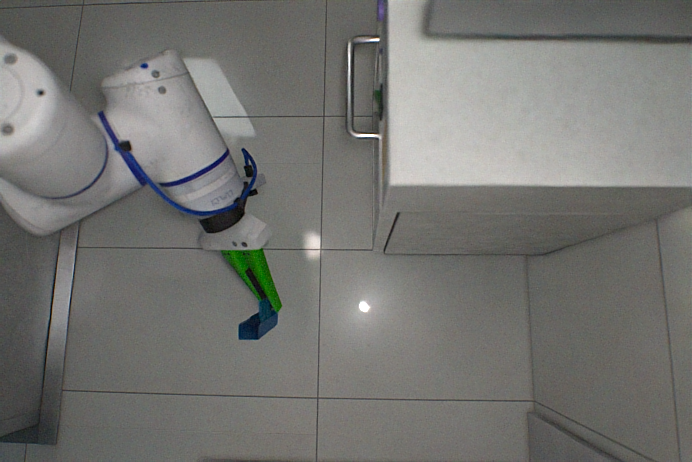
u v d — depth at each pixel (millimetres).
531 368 906
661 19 289
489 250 803
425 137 405
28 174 393
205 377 925
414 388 907
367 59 1041
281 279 956
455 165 399
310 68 1042
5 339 827
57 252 976
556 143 400
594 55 414
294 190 991
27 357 884
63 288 963
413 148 403
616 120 402
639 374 551
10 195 477
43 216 498
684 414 470
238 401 914
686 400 468
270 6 1076
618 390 597
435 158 401
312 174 996
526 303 930
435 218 538
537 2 277
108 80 502
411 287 944
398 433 893
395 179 399
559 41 418
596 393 654
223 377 924
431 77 415
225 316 946
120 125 510
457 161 400
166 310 953
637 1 273
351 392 910
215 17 1076
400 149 404
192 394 921
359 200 981
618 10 281
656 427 516
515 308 929
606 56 413
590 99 406
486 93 410
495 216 523
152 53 1064
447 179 397
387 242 750
